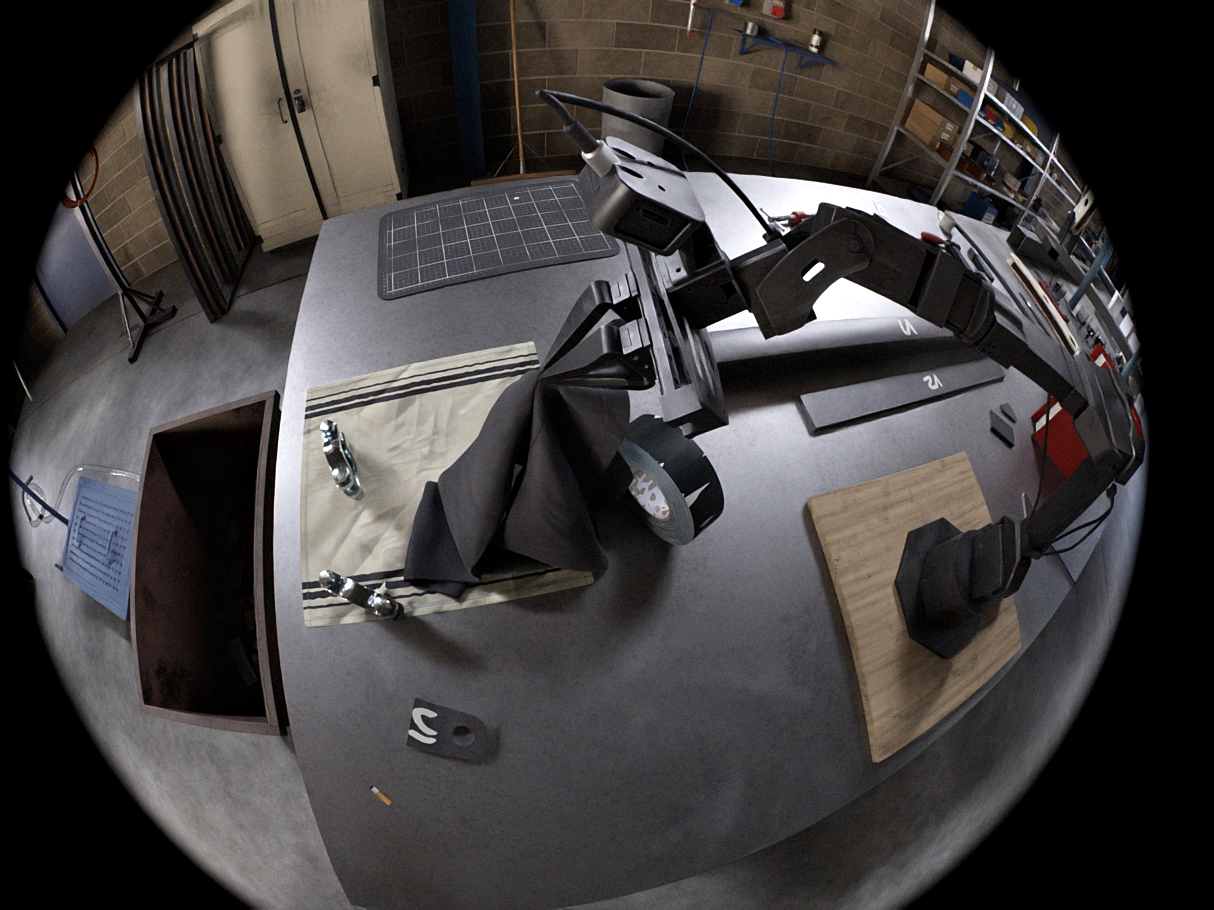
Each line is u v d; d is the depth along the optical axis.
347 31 1.174
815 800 0.380
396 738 0.415
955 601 0.421
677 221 0.175
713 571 0.531
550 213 0.855
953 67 1.385
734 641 0.489
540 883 0.334
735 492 0.583
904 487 0.576
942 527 0.535
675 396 0.230
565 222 0.840
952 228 1.042
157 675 0.644
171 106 0.916
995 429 0.657
